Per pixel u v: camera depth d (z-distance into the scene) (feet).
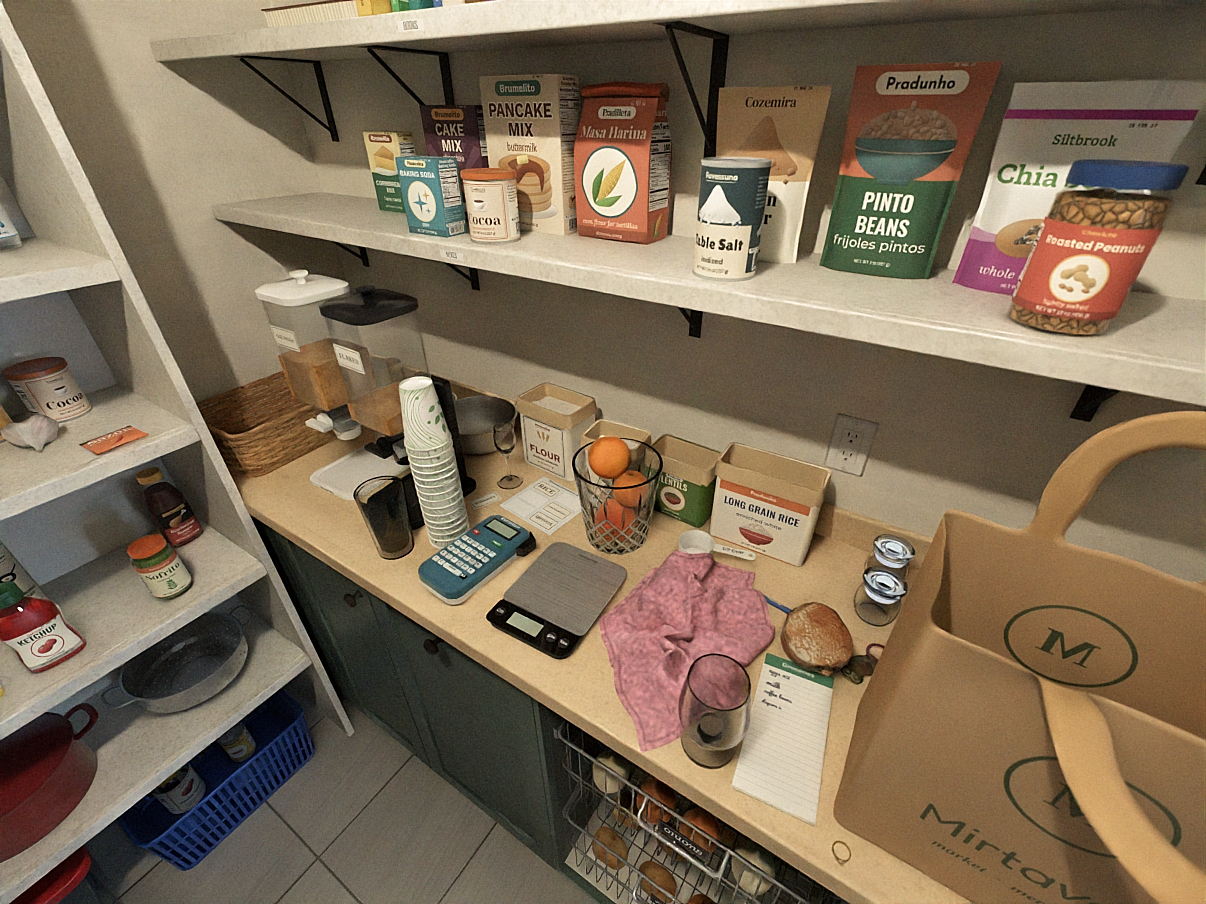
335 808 4.749
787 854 2.004
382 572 3.143
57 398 3.290
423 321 4.718
